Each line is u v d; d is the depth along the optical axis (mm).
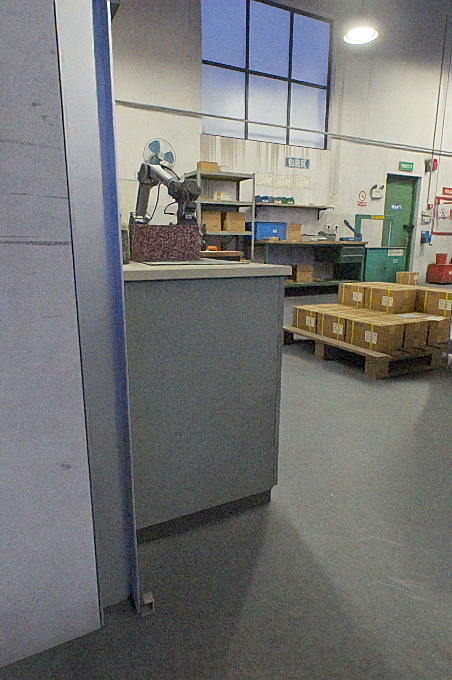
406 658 851
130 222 1987
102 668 828
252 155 6567
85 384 793
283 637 895
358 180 7607
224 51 6194
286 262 7254
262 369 1236
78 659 845
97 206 786
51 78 671
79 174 761
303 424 1948
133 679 807
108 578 954
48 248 718
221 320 1142
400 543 1178
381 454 1675
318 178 7208
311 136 7150
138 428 1094
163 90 5775
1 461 752
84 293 806
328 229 7449
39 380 754
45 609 847
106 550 937
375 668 831
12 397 739
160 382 1096
